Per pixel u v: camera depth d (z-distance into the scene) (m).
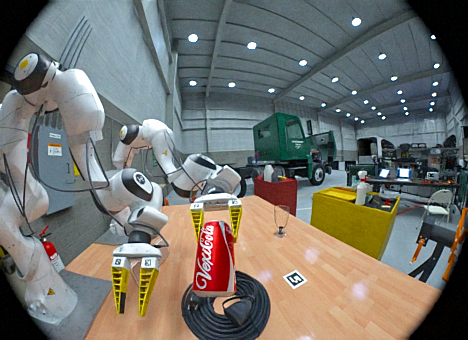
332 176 6.342
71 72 0.113
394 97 7.466
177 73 8.893
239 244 0.543
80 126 0.163
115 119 1.587
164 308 0.213
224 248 0.163
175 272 0.364
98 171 0.255
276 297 0.247
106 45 0.963
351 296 0.160
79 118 0.154
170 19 3.821
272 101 15.384
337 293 0.192
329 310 0.154
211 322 0.172
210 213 0.953
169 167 0.475
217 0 3.096
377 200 0.587
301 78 9.771
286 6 3.137
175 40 5.353
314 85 10.979
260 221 0.758
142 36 2.015
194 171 0.403
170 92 5.873
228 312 0.170
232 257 0.162
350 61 5.696
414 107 6.486
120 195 0.239
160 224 0.254
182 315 0.183
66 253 0.501
